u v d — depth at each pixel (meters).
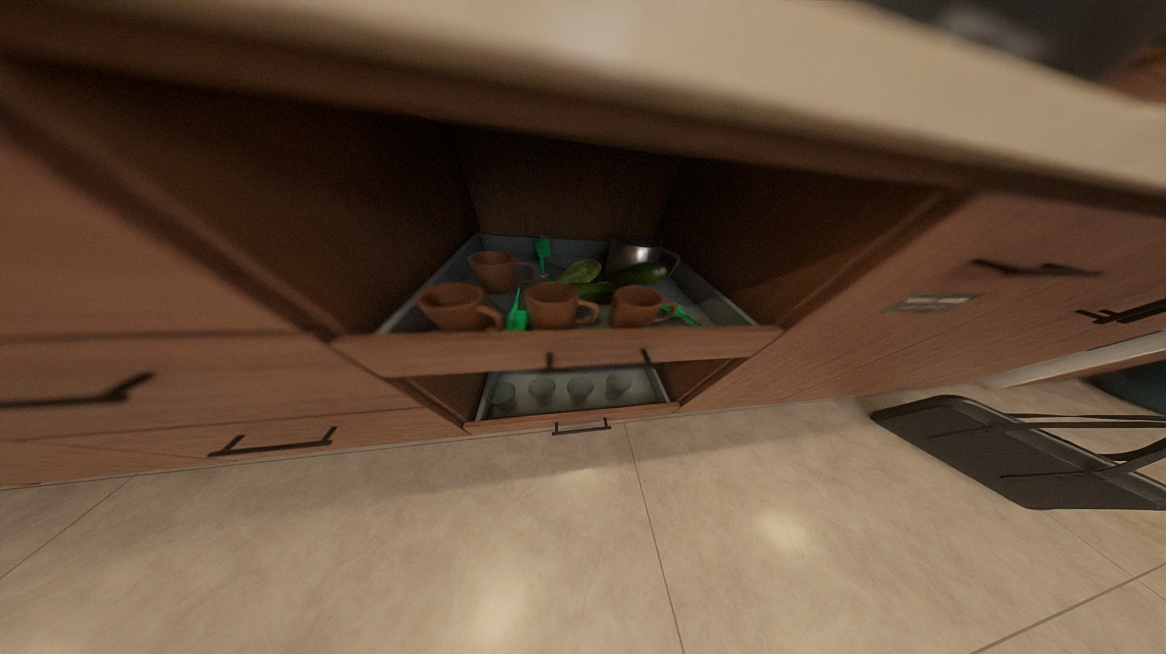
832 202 0.260
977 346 0.516
